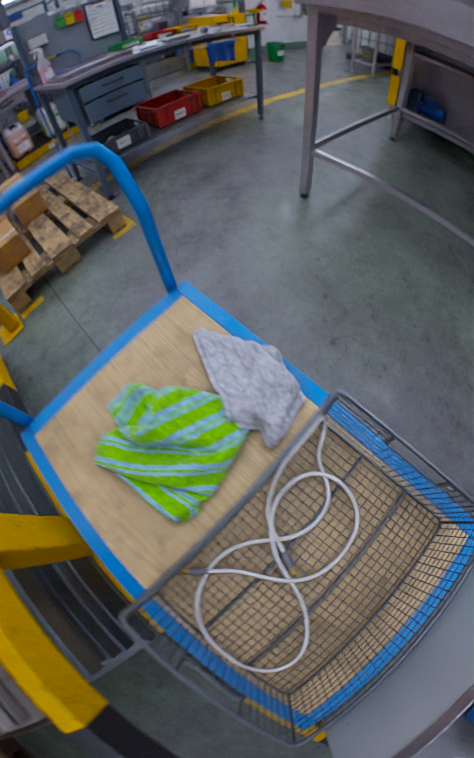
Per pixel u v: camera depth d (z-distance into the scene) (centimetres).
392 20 56.6
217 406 48.5
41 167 33.9
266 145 199.5
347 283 138.1
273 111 232.3
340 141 200.7
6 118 224.0
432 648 30.3
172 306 62.6
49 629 36.3
